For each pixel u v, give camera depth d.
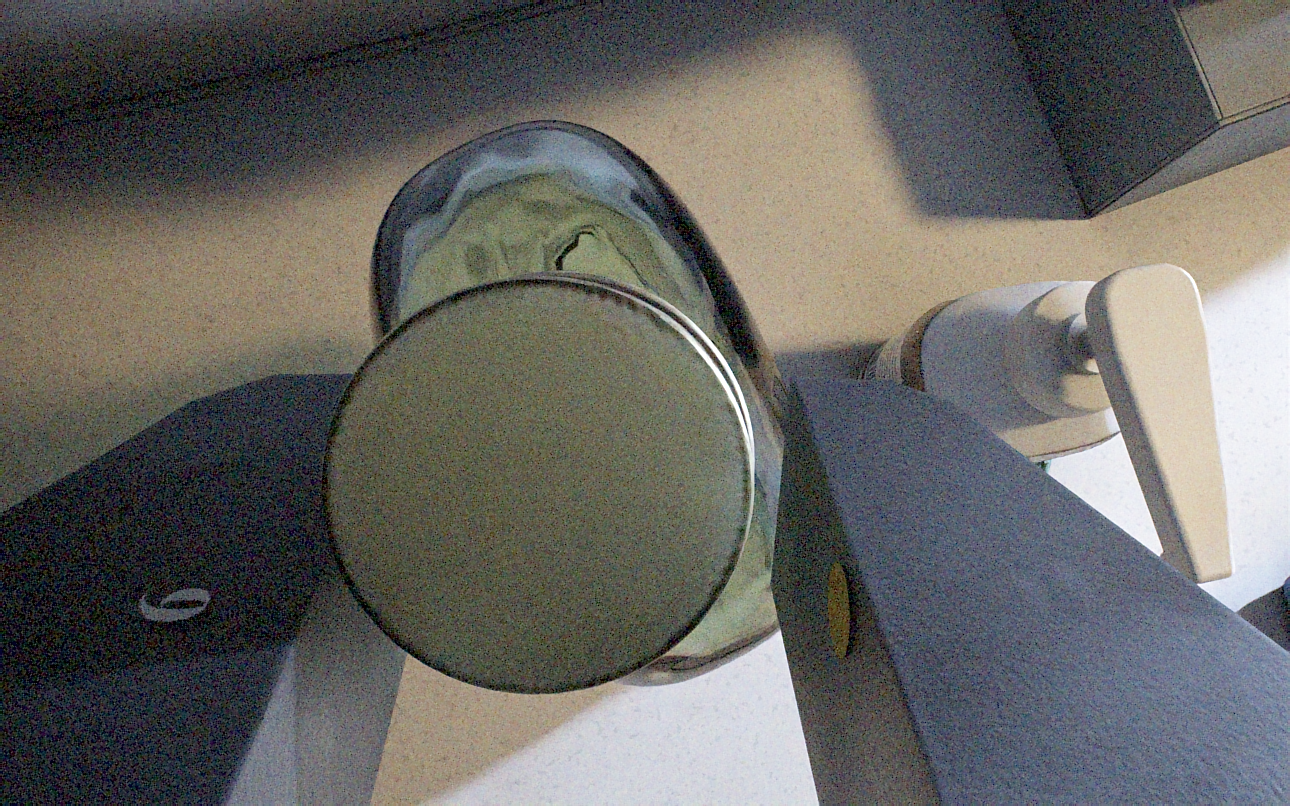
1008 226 0.378
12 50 0.294
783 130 0.368
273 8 0.308
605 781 0.328
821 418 0.090
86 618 0.061
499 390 0.067
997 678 0.063
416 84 0.347
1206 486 0.222
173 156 0.330
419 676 0.323
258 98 0.337
